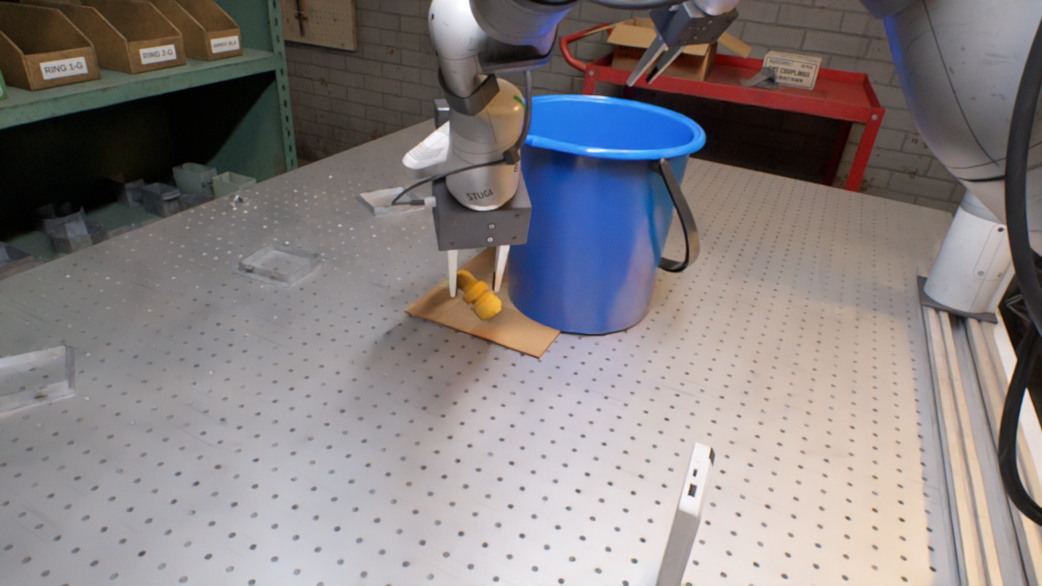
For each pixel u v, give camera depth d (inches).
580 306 33.26
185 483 23.67
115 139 65.07
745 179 59.26
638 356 33.05
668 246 45.10
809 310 38.59
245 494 23.45
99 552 20.89
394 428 27.08
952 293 36.93
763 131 95.89
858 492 25.79
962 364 34.62
